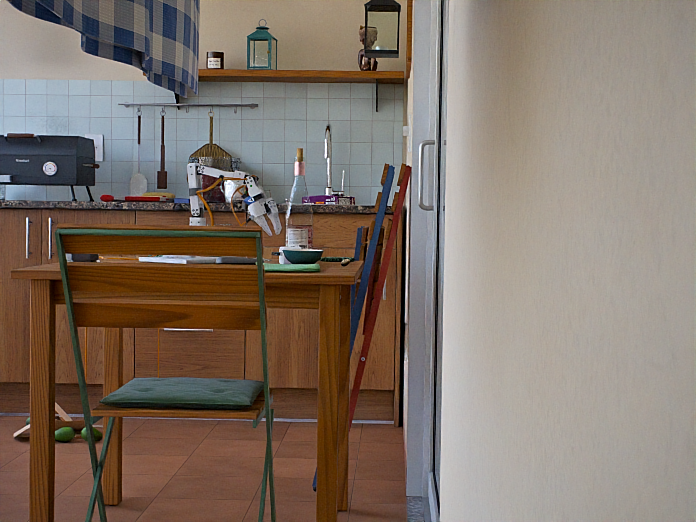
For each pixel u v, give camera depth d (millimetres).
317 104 5212
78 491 3565
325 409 2664
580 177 309
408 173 3529
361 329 4692
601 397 273
